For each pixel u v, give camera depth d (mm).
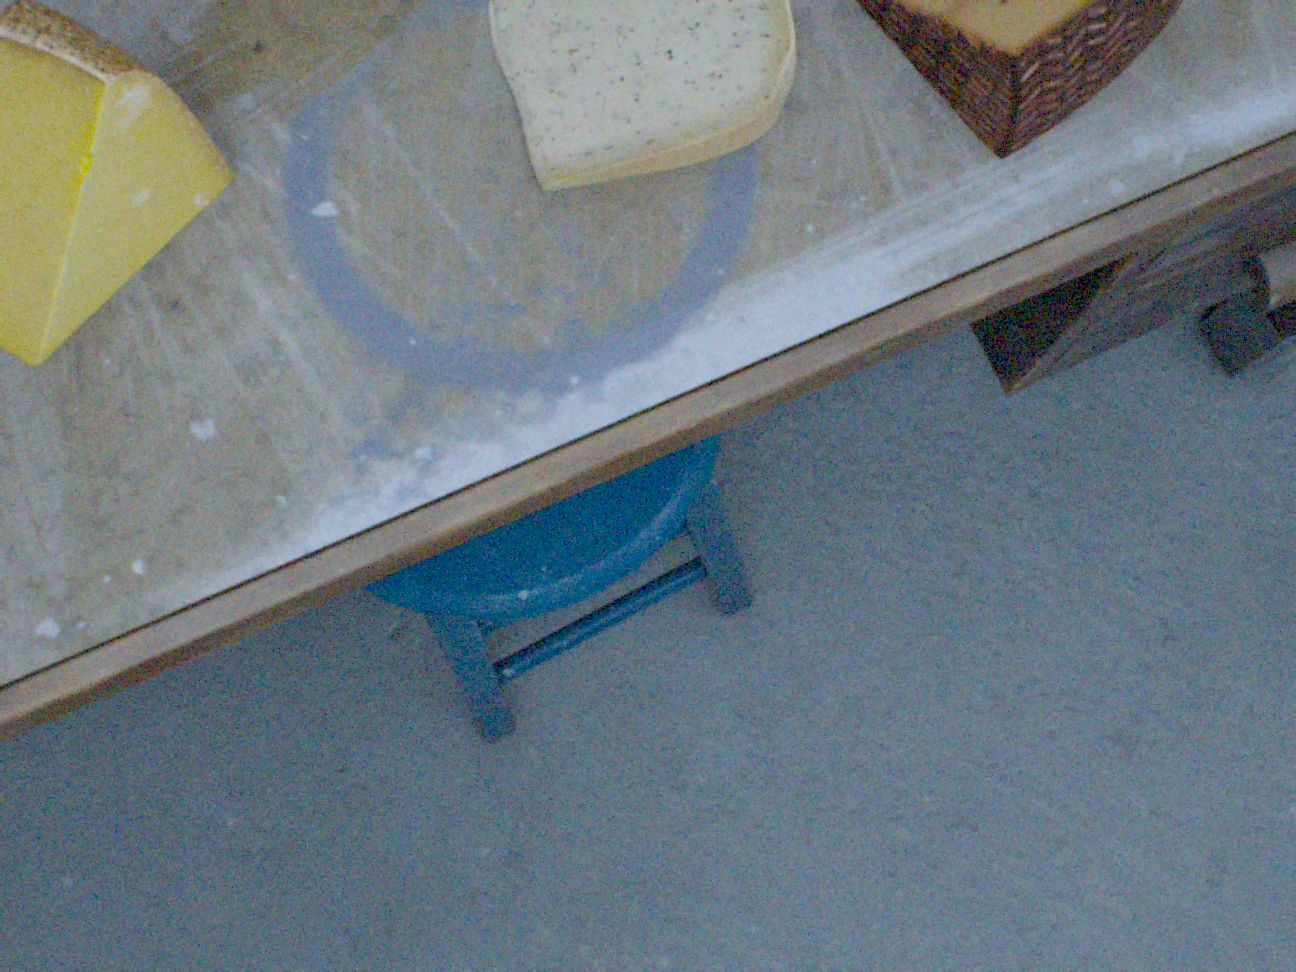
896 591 1434
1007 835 1376
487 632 1019
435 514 526
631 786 1388
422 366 540
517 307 546
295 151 562
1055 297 807
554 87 559
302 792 1387
